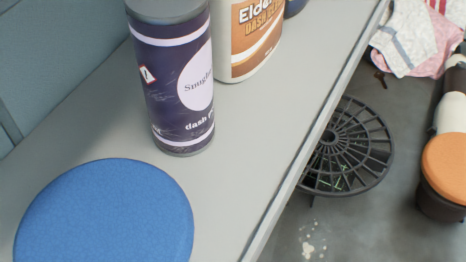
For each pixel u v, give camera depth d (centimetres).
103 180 36.0
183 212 34.2
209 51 33.6
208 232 35.9
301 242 76.0
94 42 46.3
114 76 46.9
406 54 100.7
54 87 43.4
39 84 41.5
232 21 39.6
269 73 47.2
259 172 39.5
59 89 44.2
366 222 78.3
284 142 41.5
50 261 31.8
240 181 38.9
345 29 51.6
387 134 82.7
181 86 33.6
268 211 35.8
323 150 79.7
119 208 34.4
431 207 76.1
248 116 43.5
